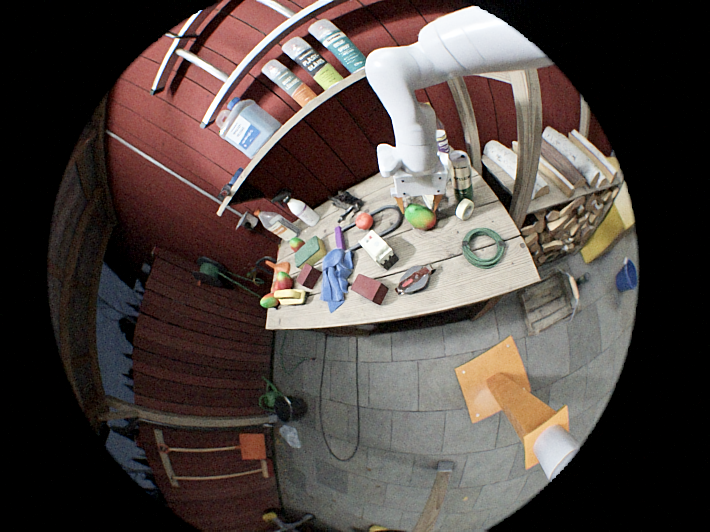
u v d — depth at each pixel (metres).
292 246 0.667
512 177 0.322
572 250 0.359
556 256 0.481
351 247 0.532
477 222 0.324
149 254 1.136
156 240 0.938
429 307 0.339
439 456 0.530
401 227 0.466
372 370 1.159
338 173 0.660
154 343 0.779
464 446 0.478
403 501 0.359
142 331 0.701
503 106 0.211
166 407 0.588
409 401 0.889
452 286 0.322
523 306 0.620
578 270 0.339
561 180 0.150
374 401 1.029
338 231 0.592
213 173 0.567
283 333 1.967
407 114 0.143
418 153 0.201
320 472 0.858
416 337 1.073
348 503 0.505
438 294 0.337
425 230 0.414
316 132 0.491
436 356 0.930
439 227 0.390
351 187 0.707
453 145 0.465
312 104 0.261
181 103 0.199
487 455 0.322
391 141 0.507
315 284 0.597
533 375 0.424
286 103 0.368
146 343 0.701
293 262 0.748
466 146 0.421
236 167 0.572
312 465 0.941
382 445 0.799
